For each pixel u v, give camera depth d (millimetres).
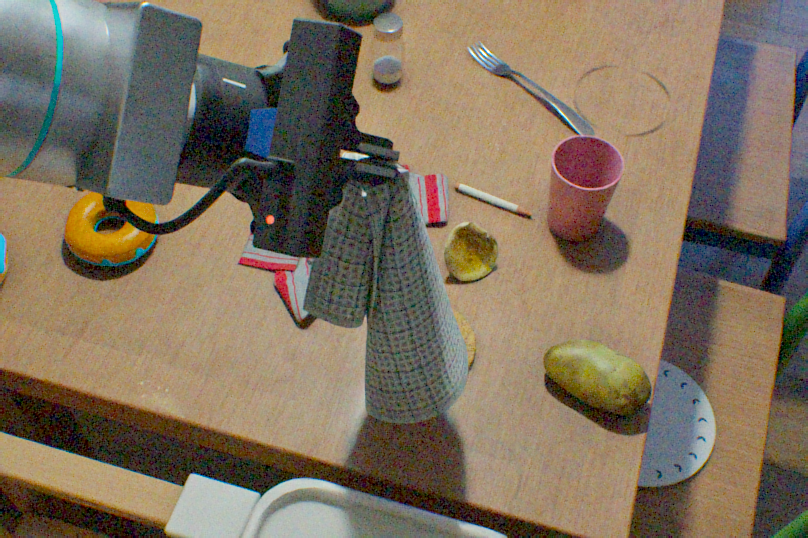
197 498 914
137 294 1039
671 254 1087
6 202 1102
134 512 919
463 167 1149
